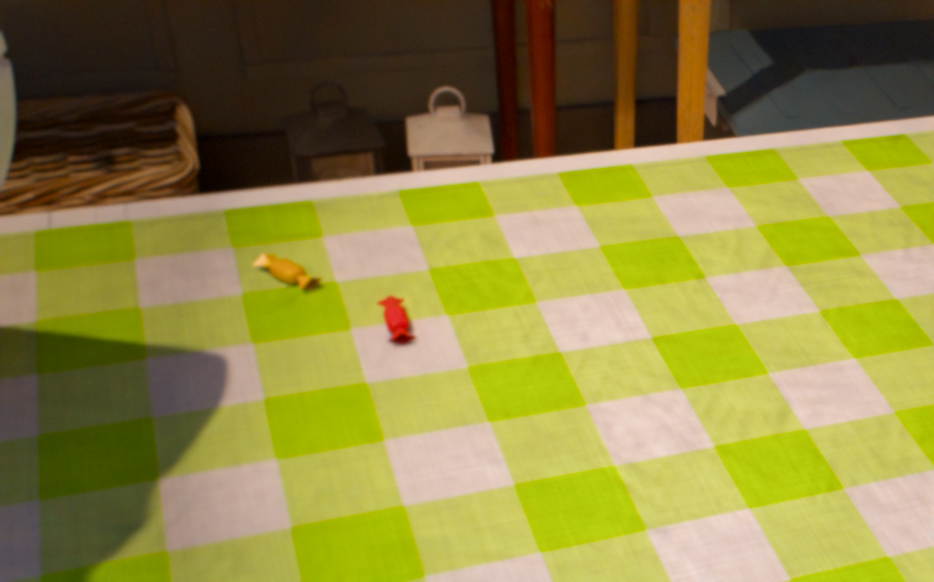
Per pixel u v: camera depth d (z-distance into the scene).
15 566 0.767
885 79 2.481
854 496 0.878
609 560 0.813
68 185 2.042
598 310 1.013
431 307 0.997
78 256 1.006
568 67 2.594
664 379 0.955
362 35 2.417
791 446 0.911
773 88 2.409
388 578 0.786
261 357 0.933
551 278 1.041
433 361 0.947
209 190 2.457
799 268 1.084
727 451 0.901
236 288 0.993
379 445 0.874
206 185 2.450
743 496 0.868
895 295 1.066
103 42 2.268
